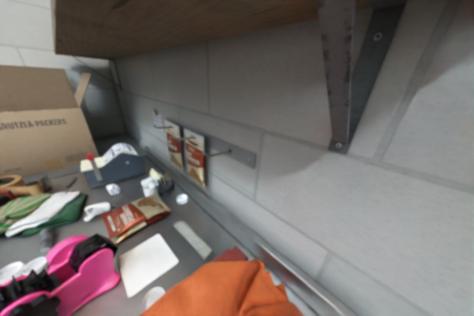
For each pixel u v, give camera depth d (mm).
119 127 1304
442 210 196
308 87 263
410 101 189
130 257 426
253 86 338
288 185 347
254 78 331
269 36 284
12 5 810
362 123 227
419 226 215
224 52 367
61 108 730
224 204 562
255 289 352
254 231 483
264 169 383
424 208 207
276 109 315
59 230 490
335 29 110
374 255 265
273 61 292
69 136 780
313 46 242
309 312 343
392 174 220
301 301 360
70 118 761
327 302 313
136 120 1057
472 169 172
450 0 153
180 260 428
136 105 962
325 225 312
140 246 456
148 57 656
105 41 473
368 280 284
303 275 353
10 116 642
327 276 343
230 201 529
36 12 864
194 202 632
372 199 245
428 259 218
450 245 200
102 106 1186
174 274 396
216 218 549
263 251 413
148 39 417
